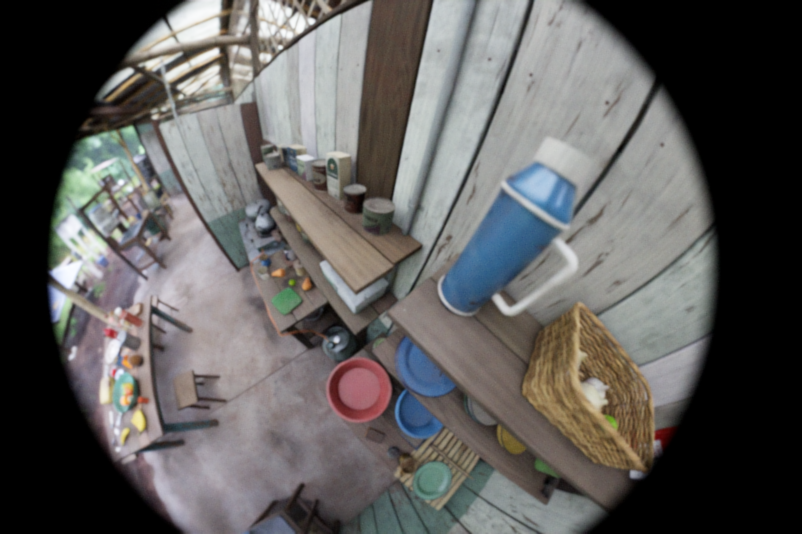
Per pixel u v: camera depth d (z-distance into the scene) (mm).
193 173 956
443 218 369
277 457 868
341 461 964
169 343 1148
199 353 1231
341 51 271
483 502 341
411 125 298
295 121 637
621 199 105
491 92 165
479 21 95
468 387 195
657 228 72
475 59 144
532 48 85
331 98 403
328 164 470
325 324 1543
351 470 921
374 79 279
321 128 523
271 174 651
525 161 192
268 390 1239
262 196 1710
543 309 269
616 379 138
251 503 504
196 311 1504
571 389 111
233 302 1718
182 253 1979
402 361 457
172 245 2030
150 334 681
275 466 808
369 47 227
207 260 2011
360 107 360
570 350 144
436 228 398
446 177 312
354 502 723
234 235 1678
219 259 2070
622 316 140
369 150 423
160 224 1897
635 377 107
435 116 236
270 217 1308
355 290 333
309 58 348
